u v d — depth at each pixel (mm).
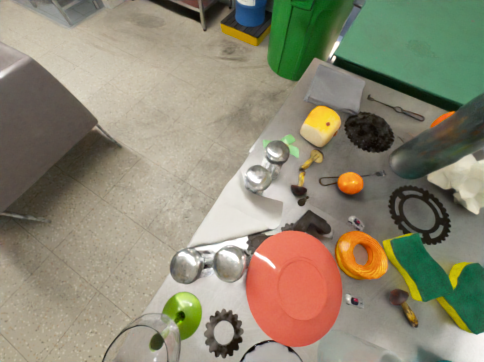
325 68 564
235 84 1767
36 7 2145
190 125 1567
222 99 1689
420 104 550
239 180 425
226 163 1437
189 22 2126
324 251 325
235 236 370
